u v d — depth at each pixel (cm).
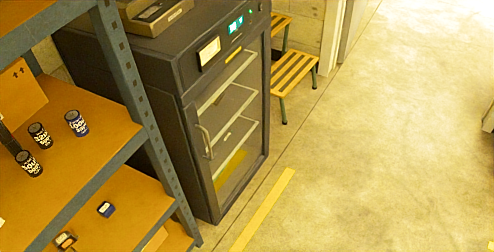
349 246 143.8
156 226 104.0
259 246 146.5
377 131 185.9
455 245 138.4
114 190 111.3
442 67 220.6
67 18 49.8
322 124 190.9
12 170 72.0
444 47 236.1
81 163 72.9
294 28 201.6
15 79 74.9
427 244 140.6
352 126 189.0
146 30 79.8
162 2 84.1
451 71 217.7
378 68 220.8
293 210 157.5
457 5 281.1
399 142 180.1
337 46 205.7
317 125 190.6
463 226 144.2
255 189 165.9
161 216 104.7
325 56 204.7
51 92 89.0
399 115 192.9
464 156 171.1
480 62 224.3
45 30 47.2
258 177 170.3
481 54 230.8
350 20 196.4
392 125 188.2
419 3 280.5
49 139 74.3
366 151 177.4
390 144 179.5
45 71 100.6
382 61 225.6
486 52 232.6
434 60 225.7
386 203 156.6
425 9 273.4
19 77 75.7
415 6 276.5
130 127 79.3
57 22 48.5
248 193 164.6
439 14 268.4
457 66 221.2
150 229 101.8
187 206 117.7
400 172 167.5
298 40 207.0
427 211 151.8
